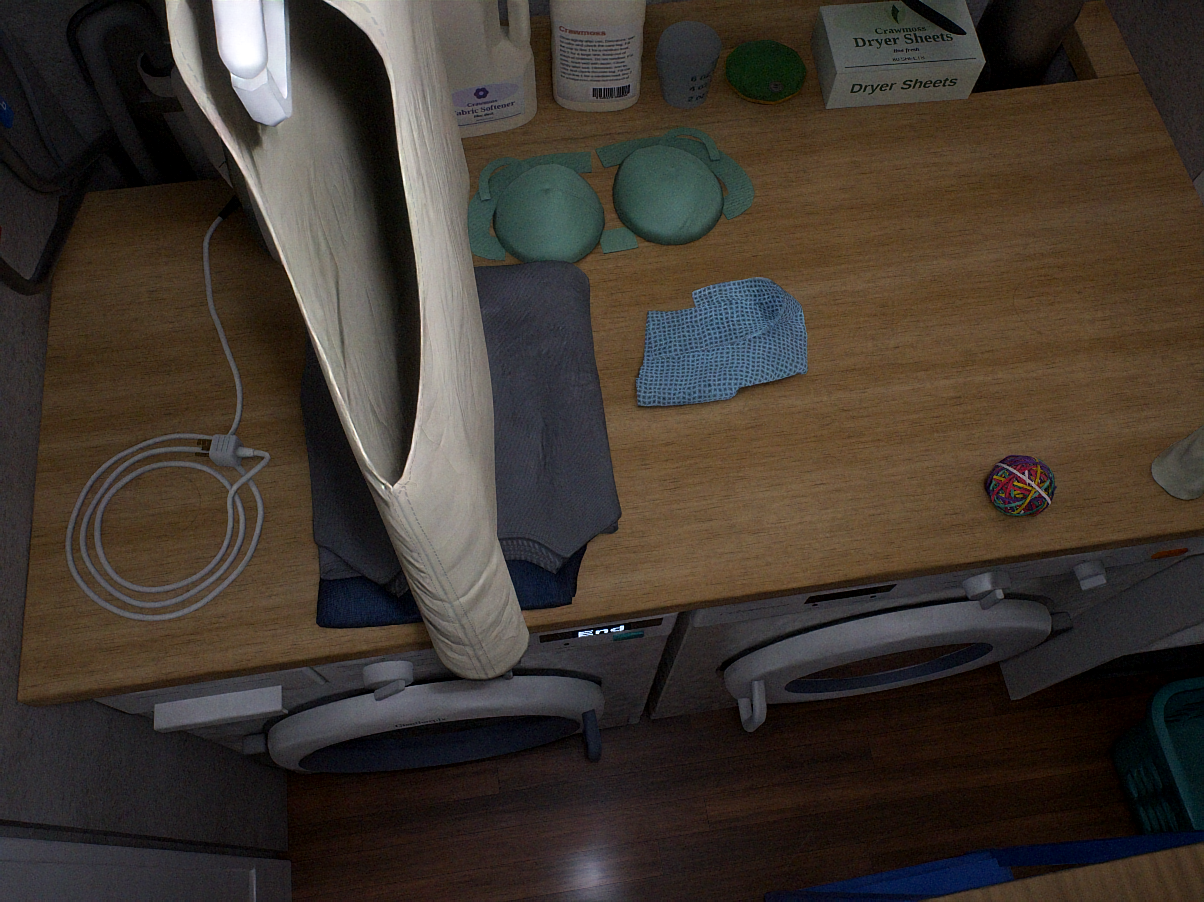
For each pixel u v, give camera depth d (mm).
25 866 892
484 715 1165
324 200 456
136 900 1102
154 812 1169
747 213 1128
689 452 1006
